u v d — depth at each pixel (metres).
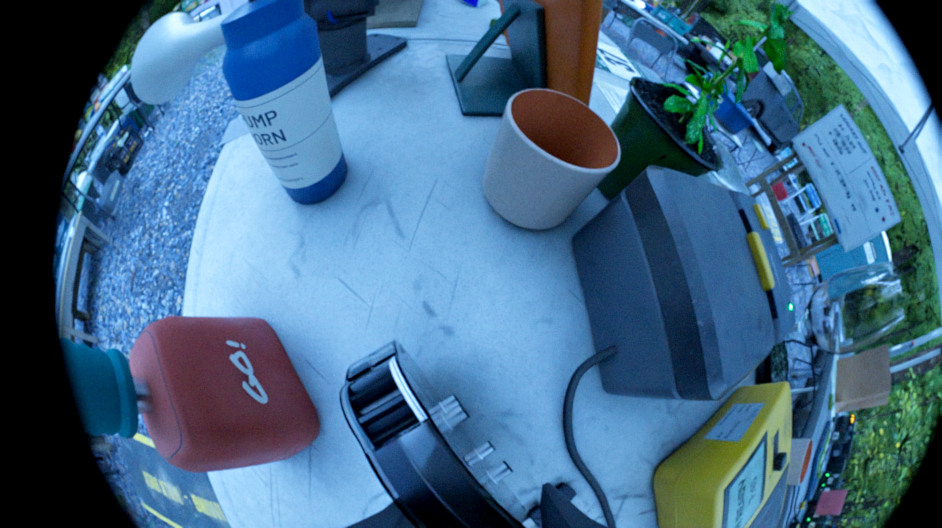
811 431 0.315
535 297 0.190
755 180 1.402
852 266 2.185
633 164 0.196
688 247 0.110
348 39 0.166
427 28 0.291
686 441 0.184
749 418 0.152
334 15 0.128
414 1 0.309
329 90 0.188
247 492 0.074
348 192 0.174
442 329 0.164
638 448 0.171
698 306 0.103
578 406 0.171
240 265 0.129
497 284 0.185
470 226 0.194
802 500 0.219
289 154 0.110
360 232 0.168
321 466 0.108
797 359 1.591
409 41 0.265
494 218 0.202
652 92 0.171
